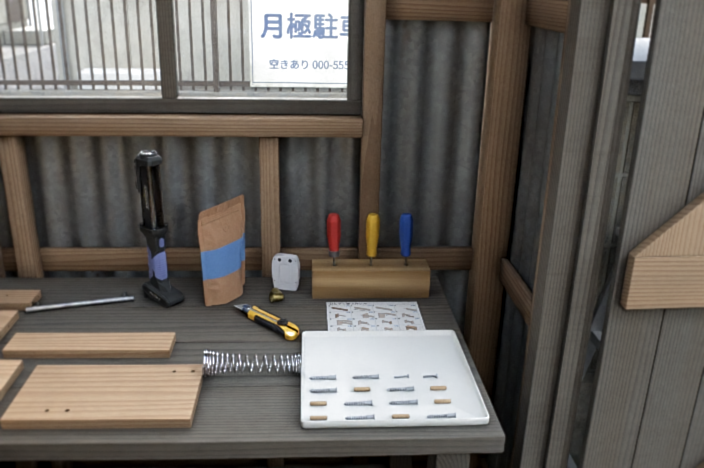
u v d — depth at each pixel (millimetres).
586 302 1240
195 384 1225
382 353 1369
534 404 1325
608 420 1316
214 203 1737
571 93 1116
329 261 1635
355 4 1538
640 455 1355
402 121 1692
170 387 1213
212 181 1717
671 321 1251
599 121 1123
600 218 1197
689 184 1160
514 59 1564
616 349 1260
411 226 1586
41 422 1115
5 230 1728
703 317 1255
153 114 1592
